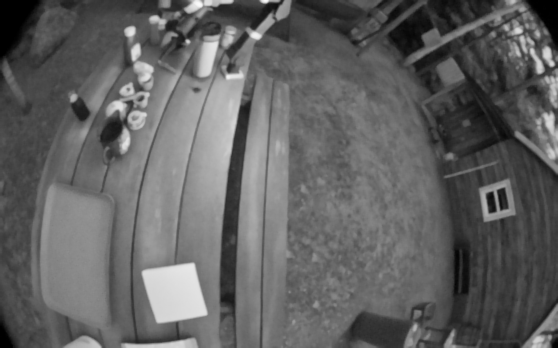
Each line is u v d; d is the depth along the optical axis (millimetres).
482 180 3213
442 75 1499
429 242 2762
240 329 779
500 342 1300
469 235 3452
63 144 343
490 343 1612
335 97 2317
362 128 2412
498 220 2645
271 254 963
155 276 419
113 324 321
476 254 3123
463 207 3755
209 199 585
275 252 976
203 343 443
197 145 605
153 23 469
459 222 3823
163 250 478
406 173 2775
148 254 452
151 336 373
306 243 1564
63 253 289
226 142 658
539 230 1335
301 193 1665
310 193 1706
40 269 201
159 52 595
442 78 1506
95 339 259
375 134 2554
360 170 2137
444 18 4412
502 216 2528
